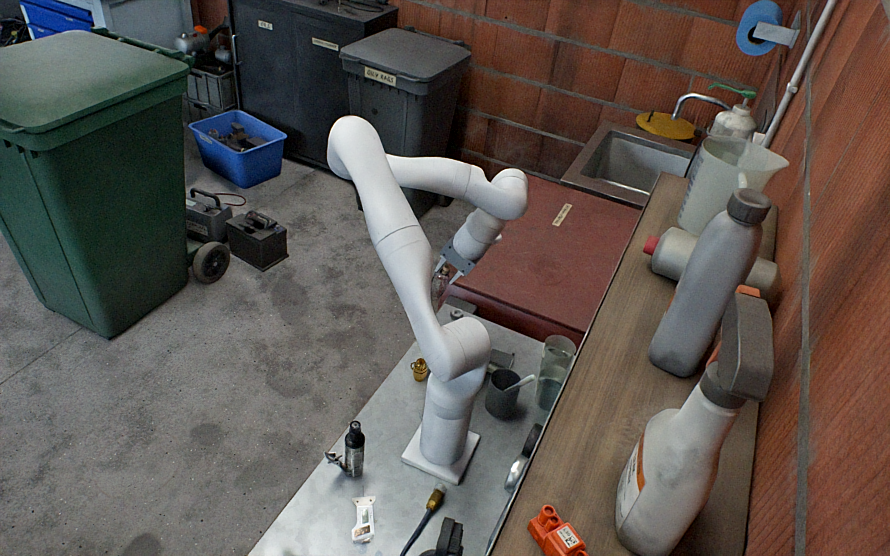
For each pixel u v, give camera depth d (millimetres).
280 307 2804
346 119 1100
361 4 3285
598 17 2933
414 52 2903
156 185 2382
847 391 509
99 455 2132
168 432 2235
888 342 467
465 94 3450
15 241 2350
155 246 2515
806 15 1949
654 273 925
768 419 697
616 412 706
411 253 1050
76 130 1946
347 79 3304
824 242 749
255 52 3501
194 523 1985
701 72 2870
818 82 1254
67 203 2049
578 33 3012
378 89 2934
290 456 2214
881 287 521
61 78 2011
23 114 1828
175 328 2633
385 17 3237
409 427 1292
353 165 1080
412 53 2890
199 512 2015
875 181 645
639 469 544
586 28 2984
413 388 1375
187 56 2325
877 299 520
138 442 2189
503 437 1299
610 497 619
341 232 3308
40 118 1835
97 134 2042
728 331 463
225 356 2543
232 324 2688
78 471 2076
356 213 3466
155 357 2498
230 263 3005
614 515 604
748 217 627
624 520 566
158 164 2347
